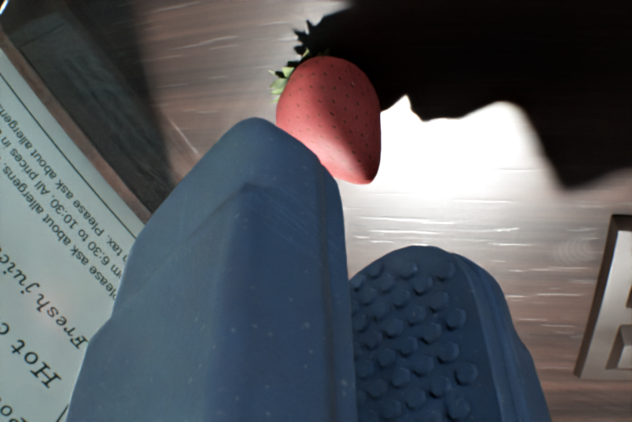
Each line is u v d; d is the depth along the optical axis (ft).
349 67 0.356
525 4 0.331
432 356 0.228
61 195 0.478
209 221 0.164
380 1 0.363
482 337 0.212
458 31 0.358
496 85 0.372
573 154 0.381
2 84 0.460
